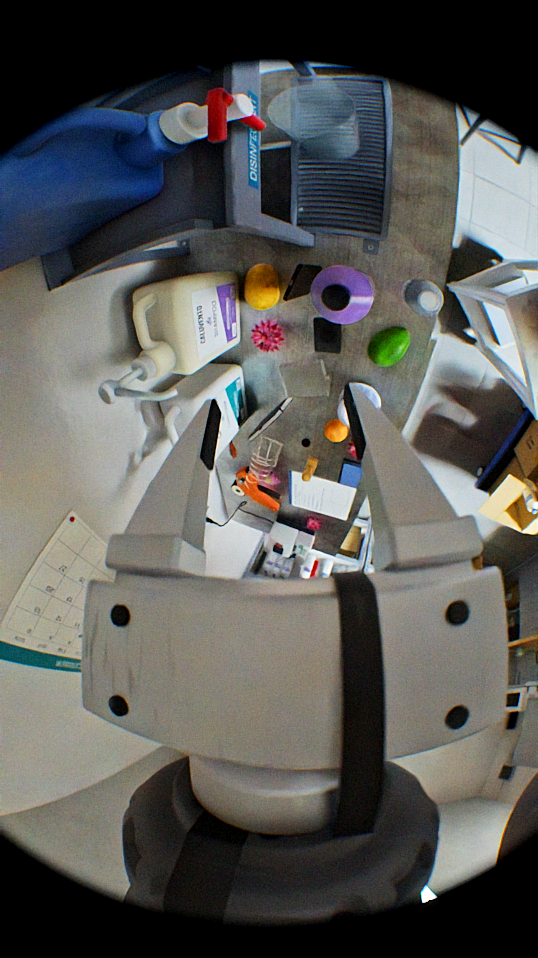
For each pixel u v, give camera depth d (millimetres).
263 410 692
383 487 67
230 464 953
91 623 52
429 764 999
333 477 785
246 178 97
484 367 884
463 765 856
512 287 400
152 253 299
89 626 51
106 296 309
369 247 271
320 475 803
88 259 182
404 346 364
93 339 337
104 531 536
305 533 1052
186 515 74
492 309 528
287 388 579
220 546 1362
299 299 413
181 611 51
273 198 240
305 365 509
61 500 393
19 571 305
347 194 190
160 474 83
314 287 235
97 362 371
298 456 778
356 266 316
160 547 66
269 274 352
